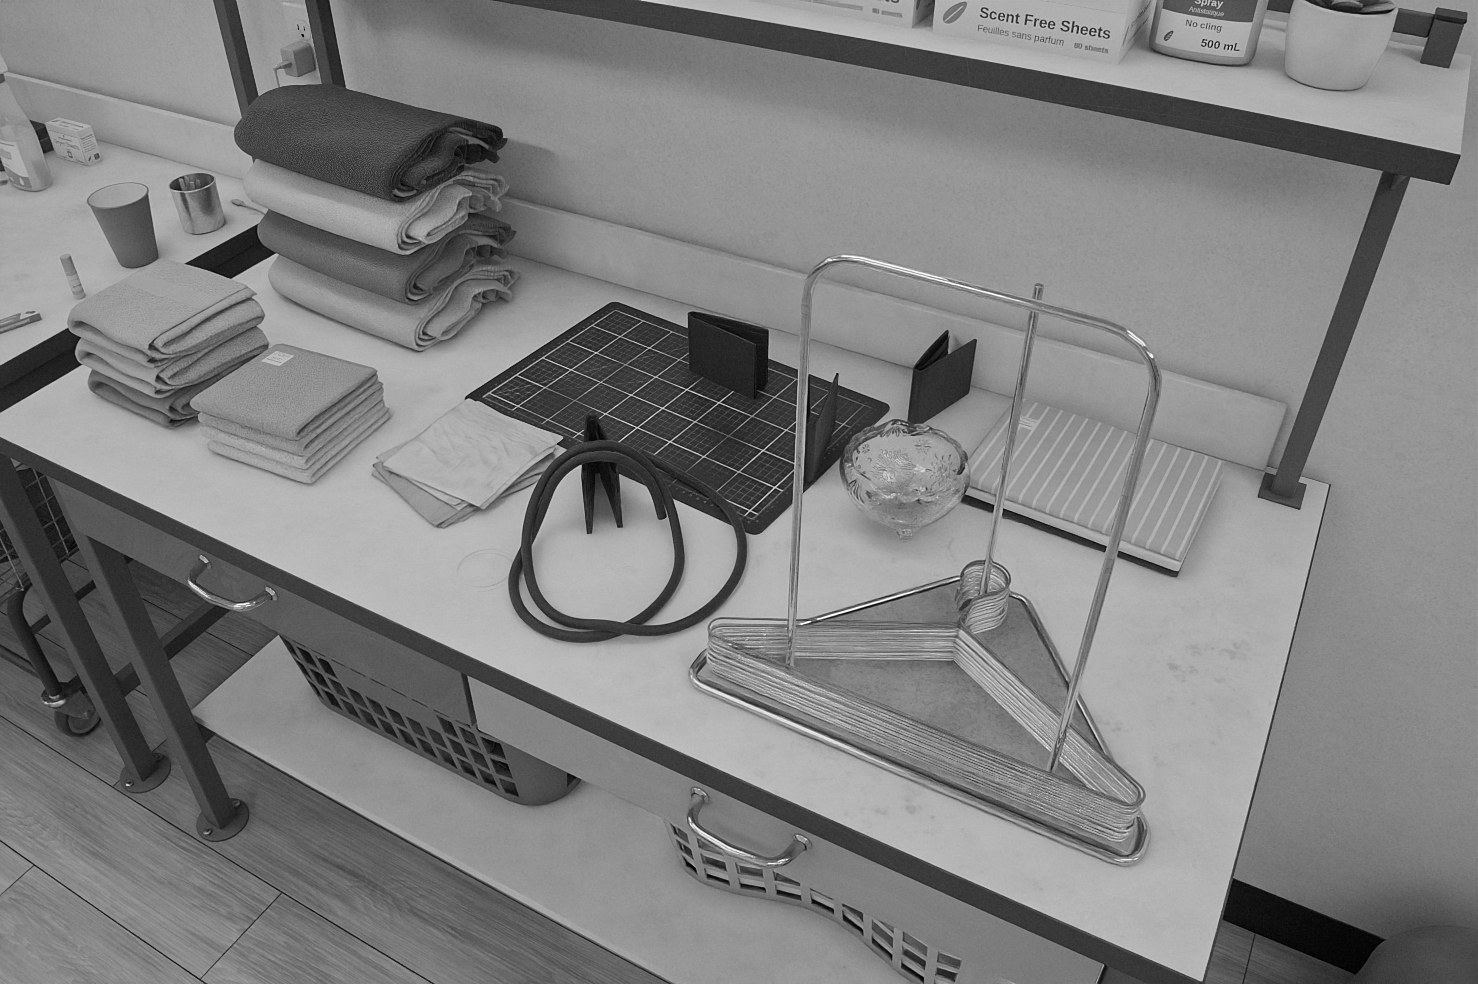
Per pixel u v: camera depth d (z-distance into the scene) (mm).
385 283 1512
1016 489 1289
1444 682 1438
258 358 1431
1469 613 1371
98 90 2111
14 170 1958
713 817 1149
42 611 2402
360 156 1431
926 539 1282
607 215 1686
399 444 1393
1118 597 1212
